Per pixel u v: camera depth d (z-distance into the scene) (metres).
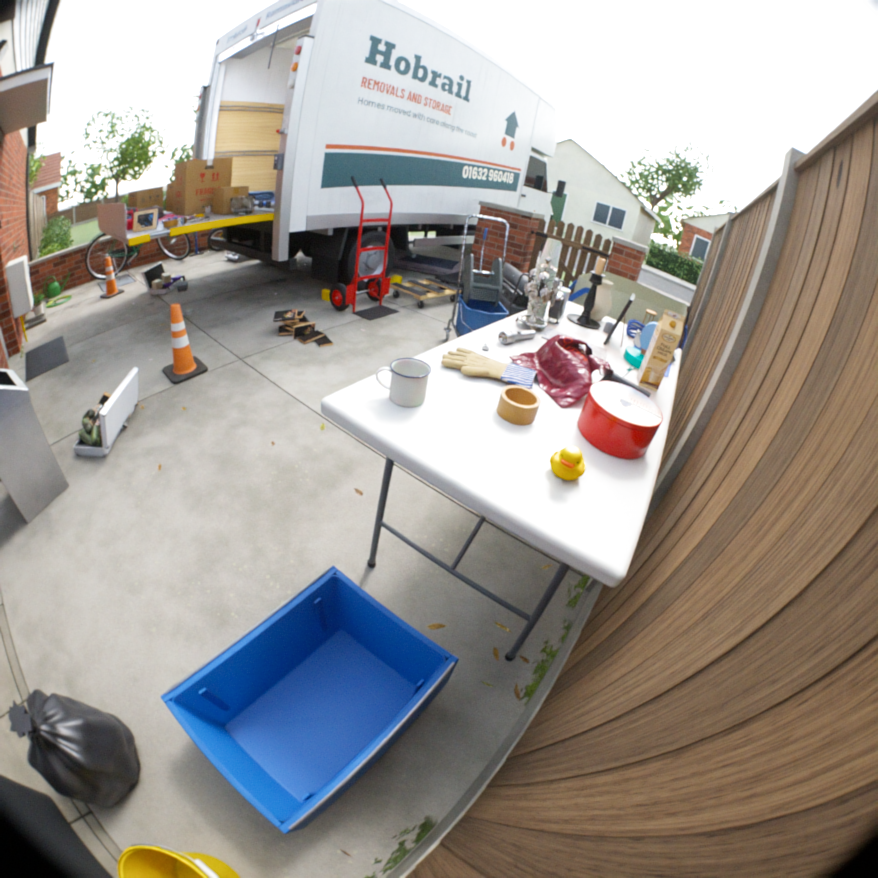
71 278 3.221
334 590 0.957
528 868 0.192
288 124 2.065
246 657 0.720
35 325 2.306
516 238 4.084
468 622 1.170
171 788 0.460
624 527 0.633
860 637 0.099
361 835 0.524
